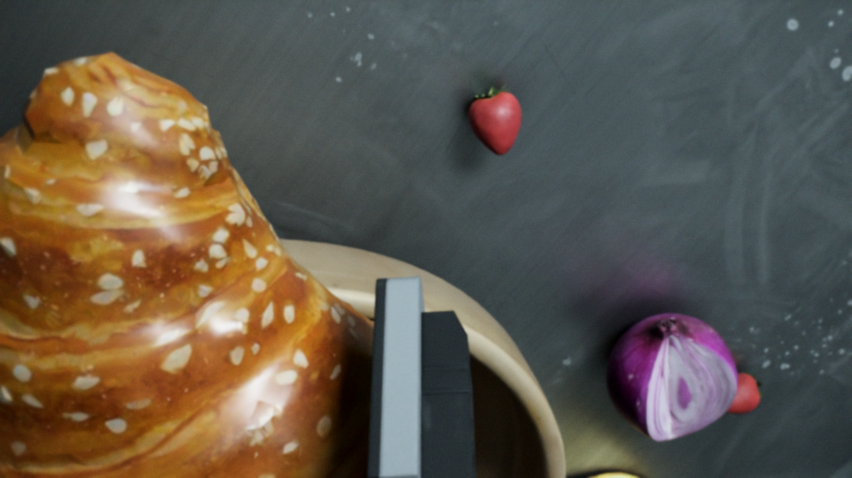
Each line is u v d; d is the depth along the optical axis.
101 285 0.153
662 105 0.534
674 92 0.531
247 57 0.458
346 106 0.485
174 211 0.155
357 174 0.507
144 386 0.156
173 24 0.441
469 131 0.511
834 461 0.755
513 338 0.598
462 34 0.480
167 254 0.155
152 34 0.441
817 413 0.717
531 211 0.550
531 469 0.486
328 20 0.459
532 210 0.549
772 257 0.619
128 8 0.432
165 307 0.157
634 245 0.583
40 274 0.152
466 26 0.479
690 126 0.547
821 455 0.747
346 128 0.491
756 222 0.599
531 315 0.592
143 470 0.158
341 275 0.388
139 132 0.153
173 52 0.448
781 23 0.525
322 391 0.167
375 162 0.506
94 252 0.152
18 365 0.156
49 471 0.162
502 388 0.474
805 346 0.673
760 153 0.570
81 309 0.154
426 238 0.541
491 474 0.515
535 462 0.477
